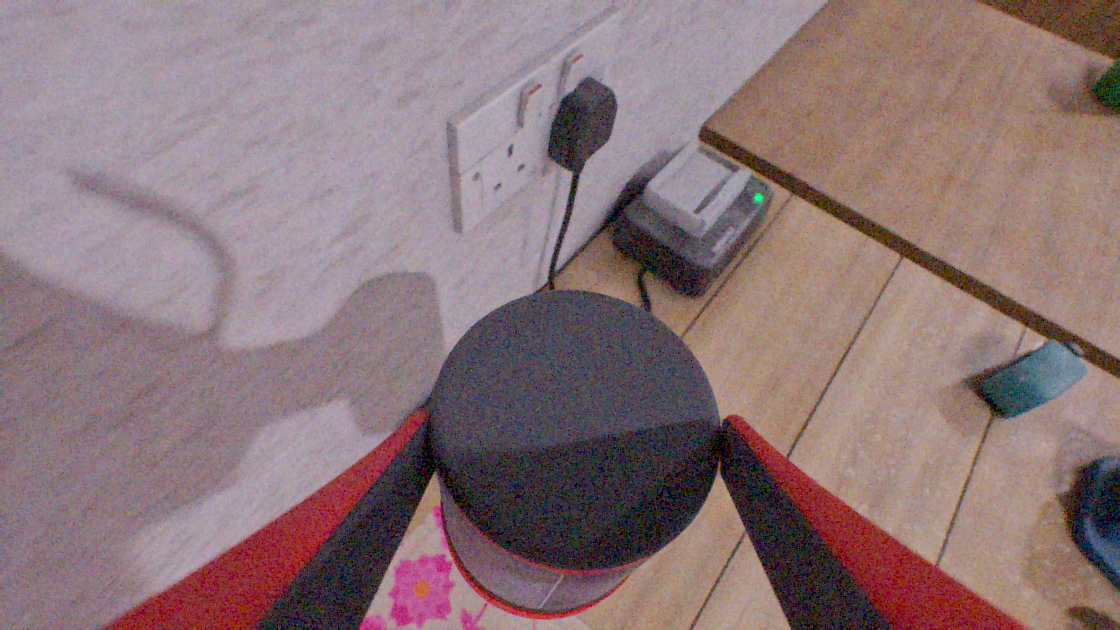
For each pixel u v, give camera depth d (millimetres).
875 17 885
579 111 362
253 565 81
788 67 797
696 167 592
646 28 430
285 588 79
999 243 661
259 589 76
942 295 613
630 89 472
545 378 150
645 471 140
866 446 514
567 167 389
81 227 183
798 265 615
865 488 493
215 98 193
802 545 97
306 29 205
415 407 494
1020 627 70
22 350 191
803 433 514
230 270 241
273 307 275
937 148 738
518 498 133
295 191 244
